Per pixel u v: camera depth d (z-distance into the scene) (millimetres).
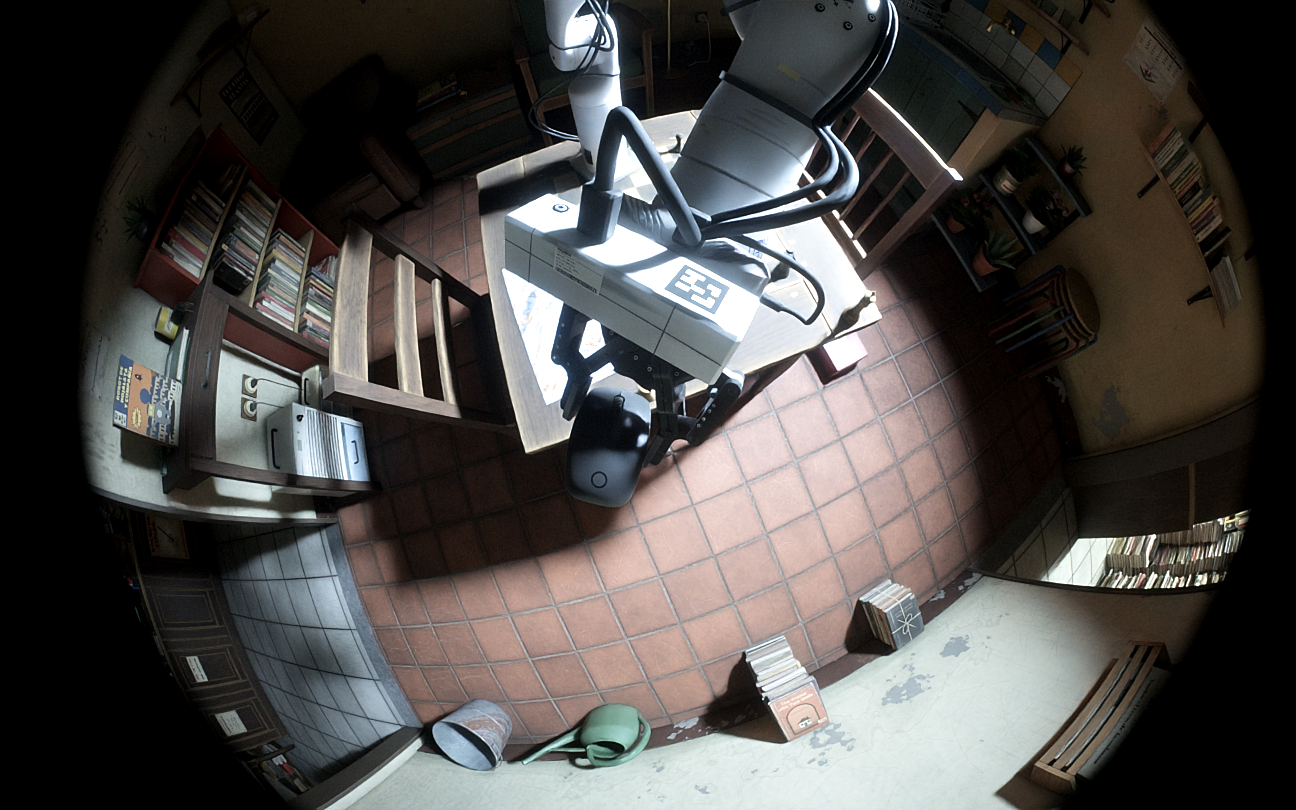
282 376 1026
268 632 761
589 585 1096
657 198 197
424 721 797
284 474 669
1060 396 1214
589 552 1135
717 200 175
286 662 715
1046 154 843
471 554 1111
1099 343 911
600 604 1073
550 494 1198
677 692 955
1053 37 467
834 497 1195
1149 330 585
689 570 1119
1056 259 1069
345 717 679
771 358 578
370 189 1301
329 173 1233
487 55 1574
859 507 1180
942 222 1315
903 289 1474
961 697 455
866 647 961
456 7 1165
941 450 1239
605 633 1036
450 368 691
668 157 722
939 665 644
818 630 1029
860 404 1306
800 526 1165
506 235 116
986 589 844
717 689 958
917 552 1108
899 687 656
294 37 639
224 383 654
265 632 752
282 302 941
